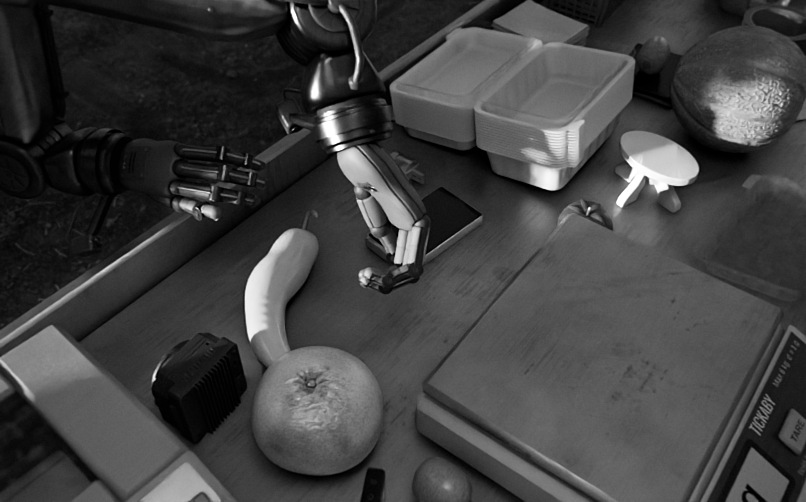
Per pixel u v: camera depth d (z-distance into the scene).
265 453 0.613
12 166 0.738
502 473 0.608
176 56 2.661
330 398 0.604
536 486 0.588
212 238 0.837
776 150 0.952
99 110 2.442
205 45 2.709
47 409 0.510
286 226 0.855
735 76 0.850
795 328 0.687
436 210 0.853
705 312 0.669
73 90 2.516
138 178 0.720
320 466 0.603
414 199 0.603
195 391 0.627
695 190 0.900
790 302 0.783
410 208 0.601
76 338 0.744
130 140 0.756
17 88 0.691
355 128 0.577
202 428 0.663
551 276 0.697
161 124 2.394
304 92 0.590
